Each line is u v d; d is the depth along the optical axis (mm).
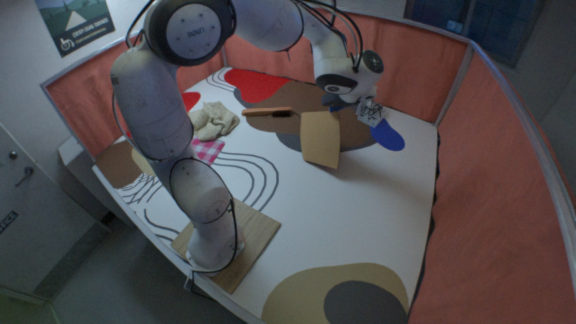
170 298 1230
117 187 871
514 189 297
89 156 960
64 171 1130
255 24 299
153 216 770
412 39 902
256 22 296
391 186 842
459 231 472
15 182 728
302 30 355
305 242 701
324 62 494
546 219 188
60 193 1041
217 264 632
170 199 828
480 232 370
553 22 726
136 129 292
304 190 848
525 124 277
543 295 140
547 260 160
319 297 573
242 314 544
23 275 803
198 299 1243
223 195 412
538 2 771
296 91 1378
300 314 541
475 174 494
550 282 139
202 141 1057
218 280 604
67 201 1103
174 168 417
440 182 787
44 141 936
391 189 832
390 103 1226
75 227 1199
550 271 147
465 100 769
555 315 108
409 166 912
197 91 1453
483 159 466
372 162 937
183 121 343
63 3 712
